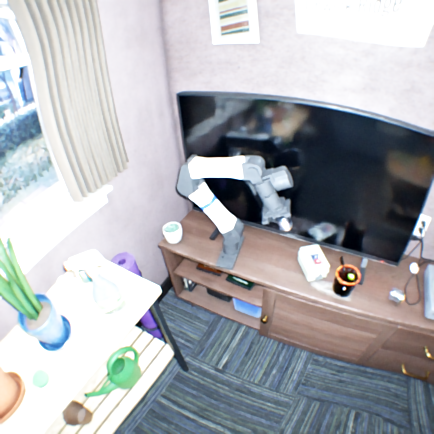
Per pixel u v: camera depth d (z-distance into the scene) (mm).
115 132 871
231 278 1250
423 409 844
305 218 983
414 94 663
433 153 576
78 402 772
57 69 568
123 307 708
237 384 1141
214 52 971
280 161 897
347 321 866
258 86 984
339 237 950
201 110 927
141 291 765
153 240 1408
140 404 1053
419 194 675
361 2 578
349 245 945
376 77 713
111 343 624
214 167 865
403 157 648
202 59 1016
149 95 1086
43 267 821
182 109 963
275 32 800
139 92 1027
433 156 581
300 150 834
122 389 921
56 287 782
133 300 739
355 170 770
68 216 832
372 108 797
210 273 1304
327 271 927
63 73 587
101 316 694
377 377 1010
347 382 1038
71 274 830
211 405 1054
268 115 817
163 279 1590
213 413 1015
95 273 607
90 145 788
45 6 456
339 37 692
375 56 665
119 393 903
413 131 582
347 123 697
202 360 1267
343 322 884
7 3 520
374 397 927
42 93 570
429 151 581
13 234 749
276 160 903
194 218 1322
